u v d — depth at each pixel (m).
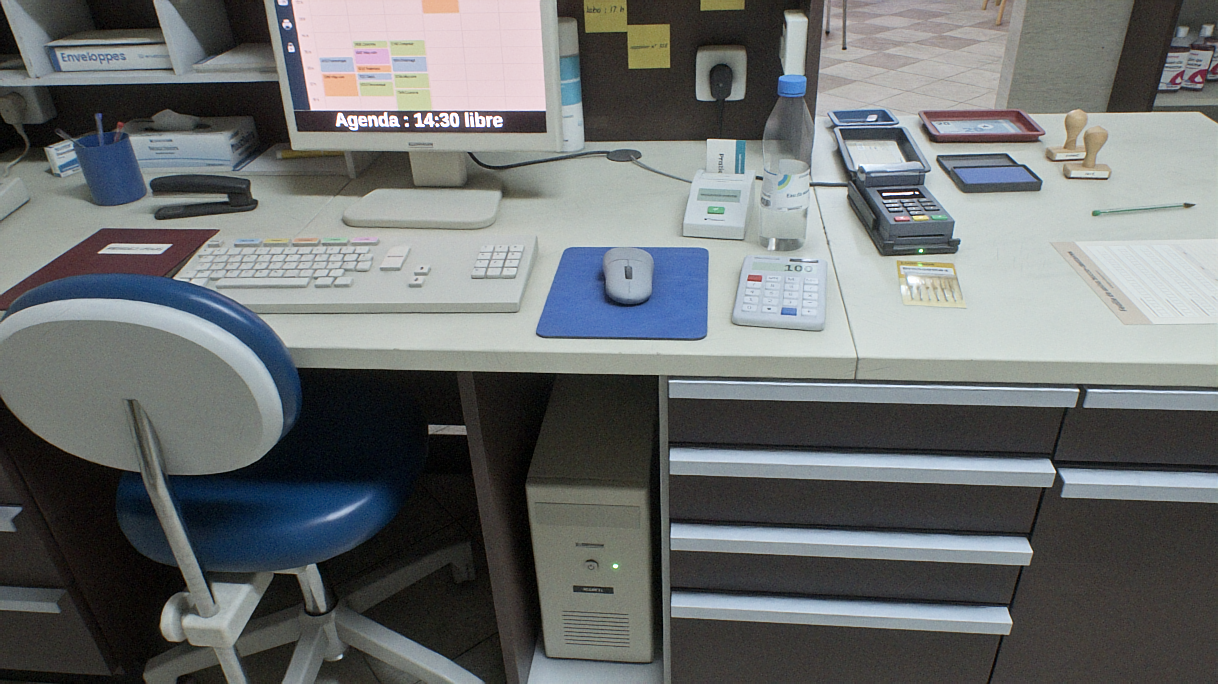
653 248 1.128
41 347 0.877
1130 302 0.959
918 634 1.129
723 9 1.392
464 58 1.181
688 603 1.114
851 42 5.265
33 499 1.201
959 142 1.437
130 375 0.888
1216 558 1.011
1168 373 0.864
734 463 0.980
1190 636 1.080
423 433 1.252
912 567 1.069
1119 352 0.876
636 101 1.485
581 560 1.235
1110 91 2.743
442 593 1.618
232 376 0.874
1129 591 1.052
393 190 1.319
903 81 4.471
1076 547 1.025
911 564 1.066
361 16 1.179
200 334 0.850
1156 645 1.094
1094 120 1.503
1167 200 1.195
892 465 0.962
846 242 1.126
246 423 0.914
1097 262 1.044
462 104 1.209
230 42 1.492
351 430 1.238
